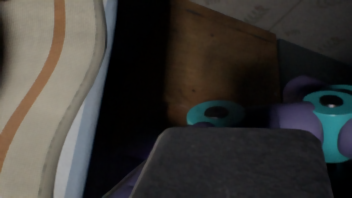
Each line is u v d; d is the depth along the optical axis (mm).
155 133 977
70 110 254
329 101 91
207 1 980
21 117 238
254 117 88
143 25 1082
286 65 1007
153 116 892
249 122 88
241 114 89
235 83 904
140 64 1089
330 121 86
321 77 1050
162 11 1025
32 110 243
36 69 257
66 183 234
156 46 969
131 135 999
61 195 229
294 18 1014
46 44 268
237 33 984
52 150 238
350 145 86
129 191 67
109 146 1175
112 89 1267
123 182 71
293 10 988
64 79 262
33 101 246
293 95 125
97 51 283
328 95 93
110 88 1265
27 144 233
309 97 95
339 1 949
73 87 263
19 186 220
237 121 86
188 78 849
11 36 259
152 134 984
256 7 987
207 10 973
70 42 277
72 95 260
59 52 270
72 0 294
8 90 242
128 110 1077
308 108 89
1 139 227
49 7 283
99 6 302
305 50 1071
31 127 238
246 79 926
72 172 238
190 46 893
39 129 240
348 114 85
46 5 282
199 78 863
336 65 1104
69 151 243
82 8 295
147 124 931
